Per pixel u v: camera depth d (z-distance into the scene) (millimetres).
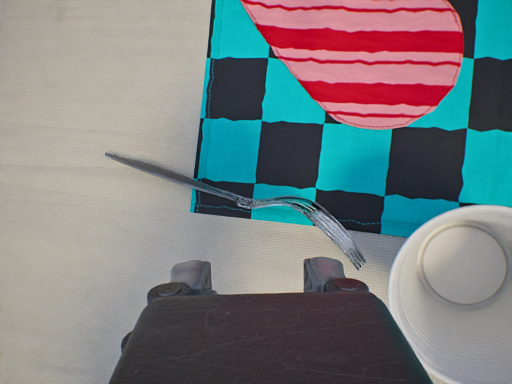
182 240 303
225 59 298
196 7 307
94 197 324
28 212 336
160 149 311
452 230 248
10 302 335
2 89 345
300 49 279
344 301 57
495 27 250
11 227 339
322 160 276
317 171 277
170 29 312
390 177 264
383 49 266
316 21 273
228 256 293
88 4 329
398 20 264
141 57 318
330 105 274
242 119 293
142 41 318
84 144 327
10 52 343
